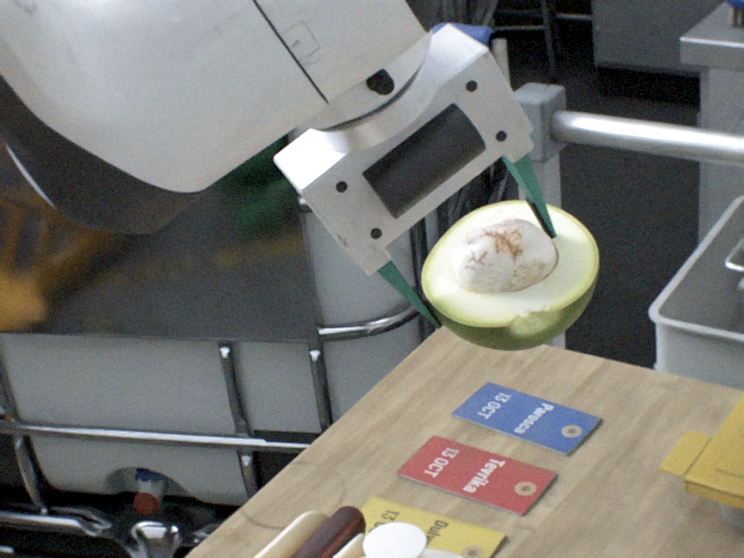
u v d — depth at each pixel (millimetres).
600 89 3968
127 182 407
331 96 426
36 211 1661
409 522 739
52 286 1722
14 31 332
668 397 831
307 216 1603
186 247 1630
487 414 837
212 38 389
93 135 390
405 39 416
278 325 1659
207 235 1612
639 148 965
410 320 1683
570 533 713
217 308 1669
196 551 738
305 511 764
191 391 1804
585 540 705
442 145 562
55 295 1729
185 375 1791
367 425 846
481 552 704
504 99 578
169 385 1809
